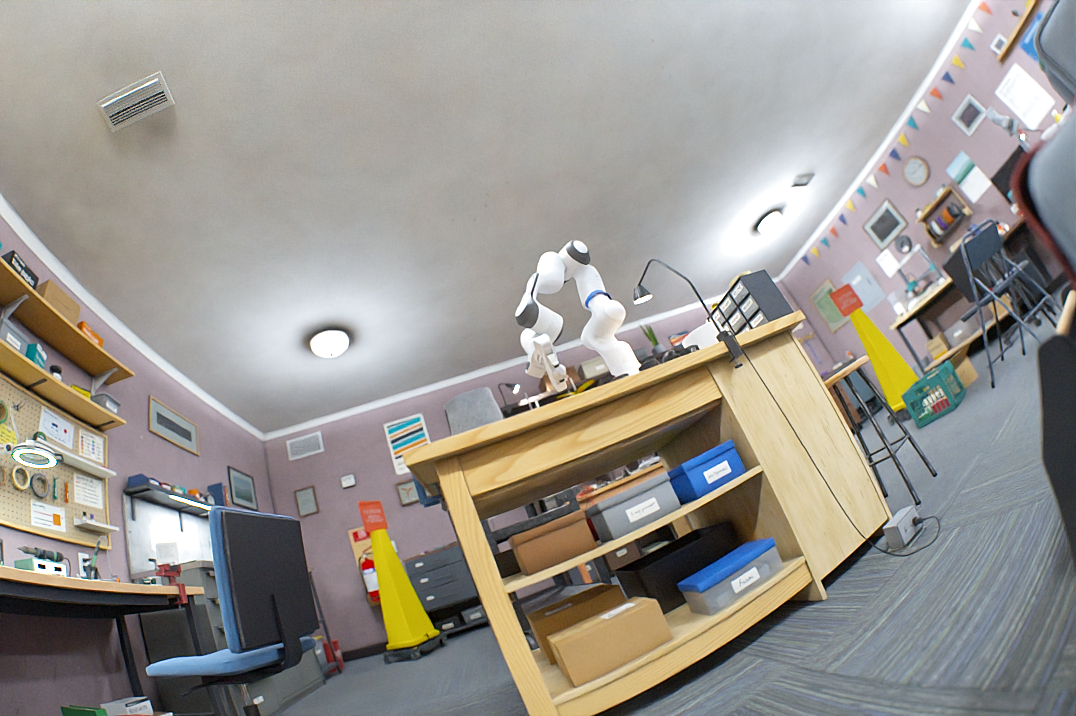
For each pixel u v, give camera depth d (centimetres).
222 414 322.3
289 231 210.7
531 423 107.5
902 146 330.6
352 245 240.5
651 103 228.1
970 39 202.3
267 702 148.3
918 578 67.5
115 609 113.7
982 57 200.0
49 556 84.9
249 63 127.5
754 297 139.2
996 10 160.2
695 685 84.0
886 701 38.6
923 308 359.7
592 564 336.6
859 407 477.7
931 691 33.1
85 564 113.3
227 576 88.7
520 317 145.8
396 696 162.1
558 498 323.8
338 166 191.1
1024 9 132.7
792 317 133.8
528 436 111.7
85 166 116.4
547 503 368.8
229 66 124.0
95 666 88.2
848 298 316.6
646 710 81.5
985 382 178.1
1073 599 21.9
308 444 401.7
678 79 216.9
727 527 127.5
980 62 204.6
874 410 436.6
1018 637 27.1
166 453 219.8
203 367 269.1
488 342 412.8
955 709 25.9
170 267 187.7
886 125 322.2
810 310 538.3
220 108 136.6
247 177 171.2
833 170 366.9
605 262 367.2
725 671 83.8
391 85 166.1
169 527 193.8
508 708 114.7
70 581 67.9
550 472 109.6
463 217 258.5
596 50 185.7
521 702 117.3
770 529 112.2
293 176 183.7
